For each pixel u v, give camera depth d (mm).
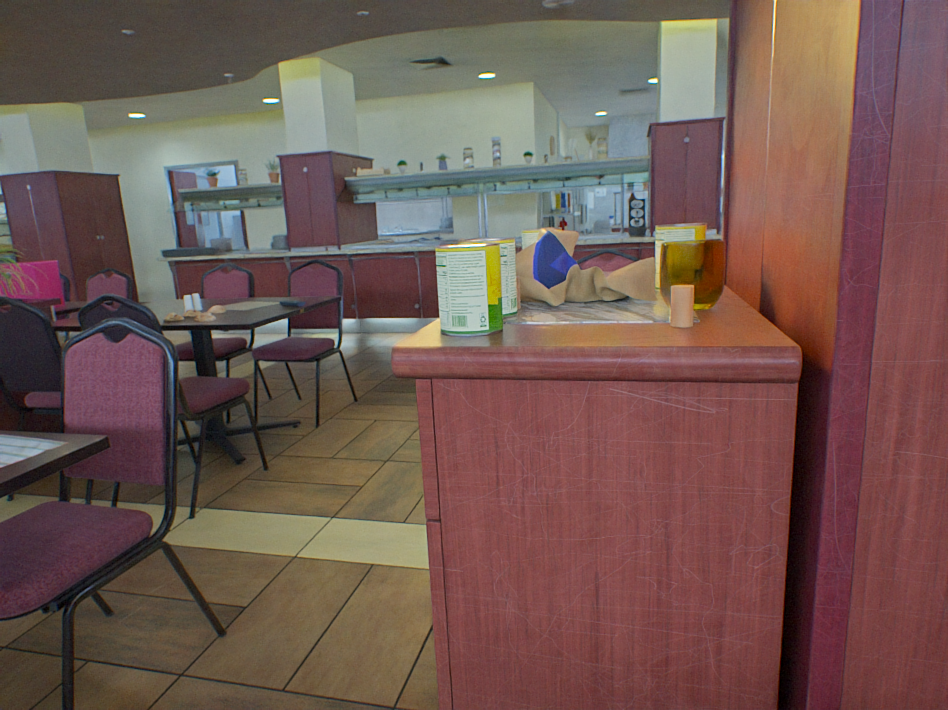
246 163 9210
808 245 672
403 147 8584
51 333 2642
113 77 5801
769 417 618
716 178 5553
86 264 7690
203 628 1892
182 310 3400
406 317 6527
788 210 758
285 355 3640
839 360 563
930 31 500
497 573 732
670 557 675
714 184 5567
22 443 1314
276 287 6823
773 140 839
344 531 2441
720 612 675
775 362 591
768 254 866
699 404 631
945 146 515
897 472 580
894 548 595
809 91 671
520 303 949
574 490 685
